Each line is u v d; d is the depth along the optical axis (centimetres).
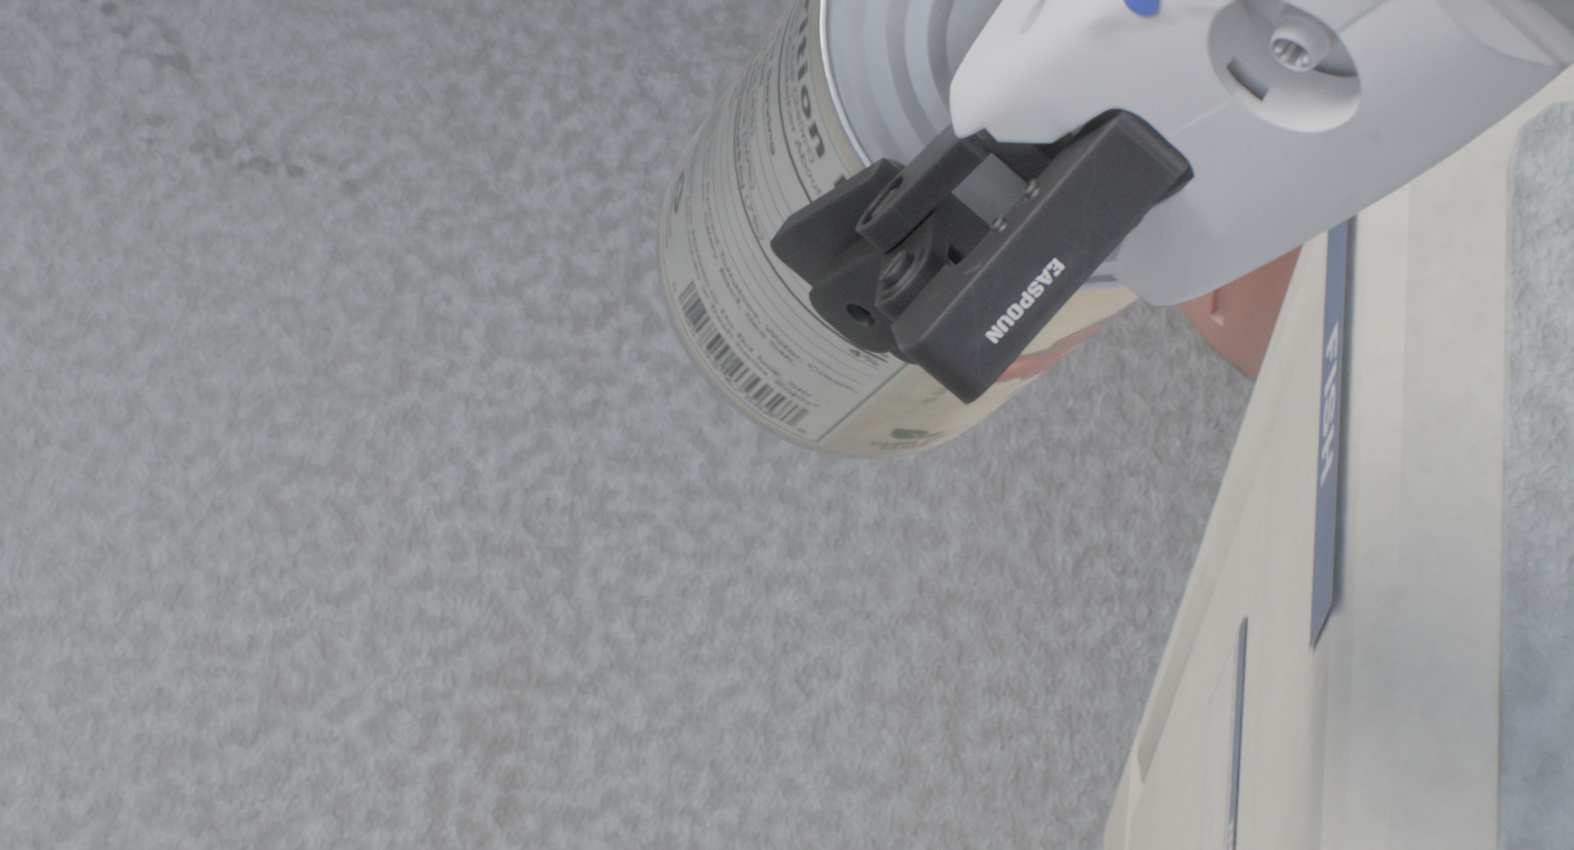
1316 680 68.7
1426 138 39.0
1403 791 64.7
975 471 135.7
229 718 130.5
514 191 141.4
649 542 134.1
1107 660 132.0
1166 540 134.4
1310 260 81.0
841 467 135.7
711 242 56.3
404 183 141.5
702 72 144.2
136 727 130.3
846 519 134.7
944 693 131.3
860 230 46.4
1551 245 70.1
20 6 145.3
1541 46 37.5
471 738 130.2
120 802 128.9
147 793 129.1
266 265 139.7
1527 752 64.9
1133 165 41.8
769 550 134.0
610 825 128.7
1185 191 42.0
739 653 132.0
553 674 131.5
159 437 136.0
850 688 131.4
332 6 145.5
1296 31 38.8
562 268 139.8
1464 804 64.6
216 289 139.1
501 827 128.6
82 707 130.6
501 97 143.5
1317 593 69.3
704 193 56.4
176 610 132.5
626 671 131.6
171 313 138.6
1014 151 45.1
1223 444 136.4
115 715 130.5
